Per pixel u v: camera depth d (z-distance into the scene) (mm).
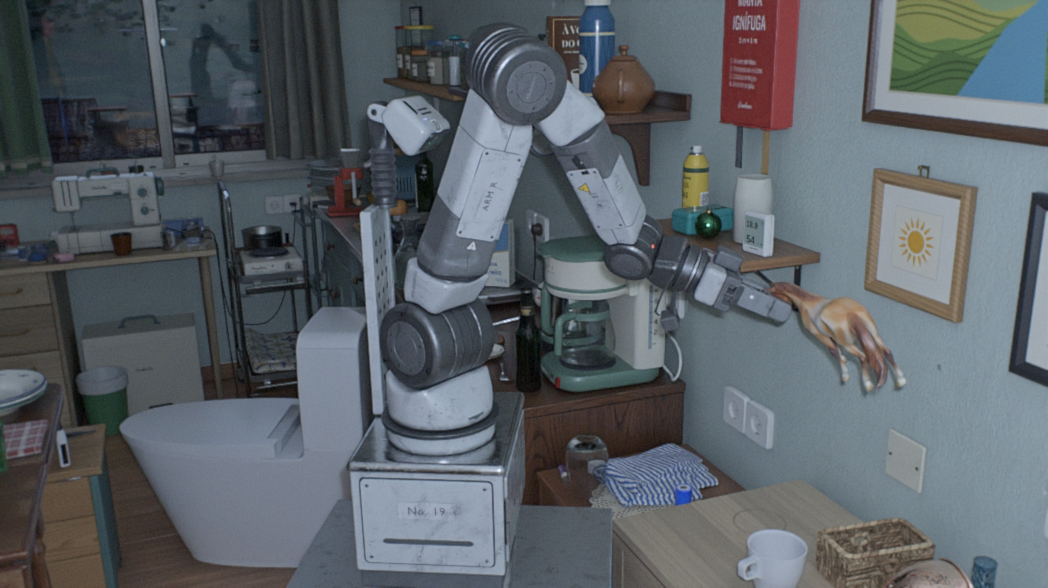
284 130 4227
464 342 1238
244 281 3734
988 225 1328
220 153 4278
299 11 4147
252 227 4176
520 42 1078
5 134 3714
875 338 1186
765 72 1693
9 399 2107
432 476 1233
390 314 1244
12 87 3666
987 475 1383
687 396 2200
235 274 3695
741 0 1736
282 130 4239
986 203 1327
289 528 2833
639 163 2223
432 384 1235
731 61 1789
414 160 3862
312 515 2809
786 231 1769
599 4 2077
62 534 2587
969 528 1428
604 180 1215
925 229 1430
